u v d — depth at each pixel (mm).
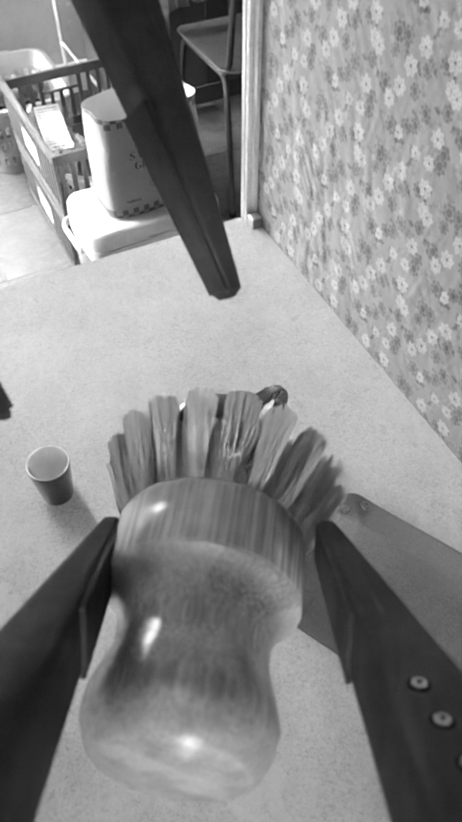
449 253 706
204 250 175
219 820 585
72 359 930
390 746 103
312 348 938
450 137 647
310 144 887
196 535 153
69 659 123
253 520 160
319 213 926
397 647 118
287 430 174
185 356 931
